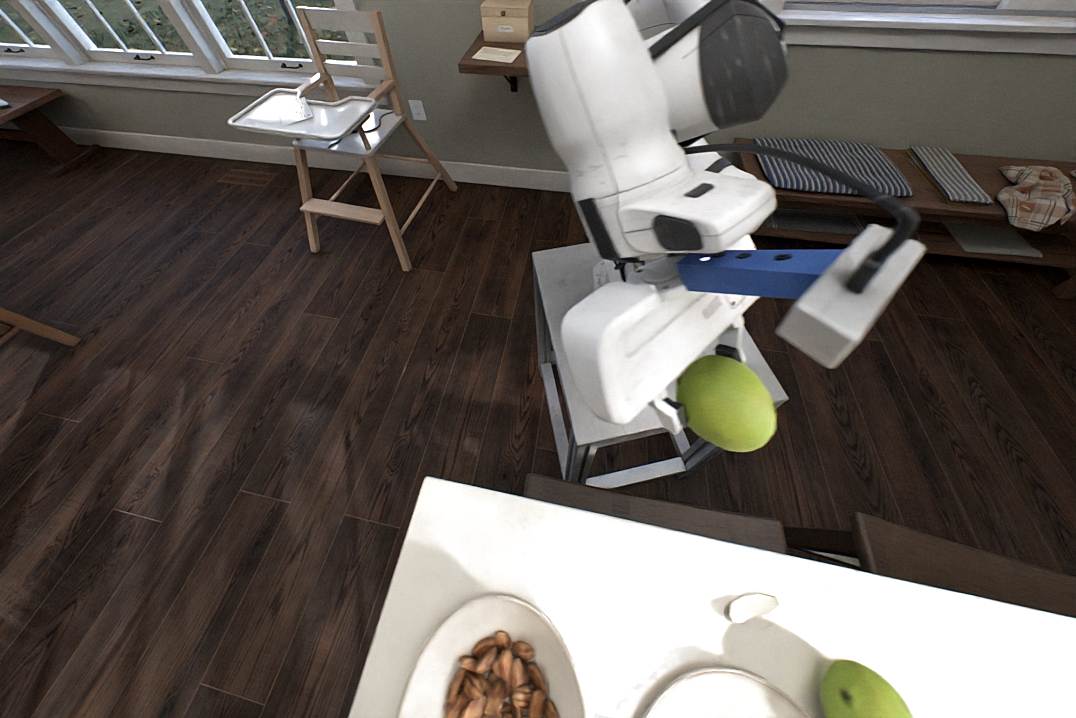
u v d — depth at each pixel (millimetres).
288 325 1636
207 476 1258
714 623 381
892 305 1614
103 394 1456
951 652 363
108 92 2281
